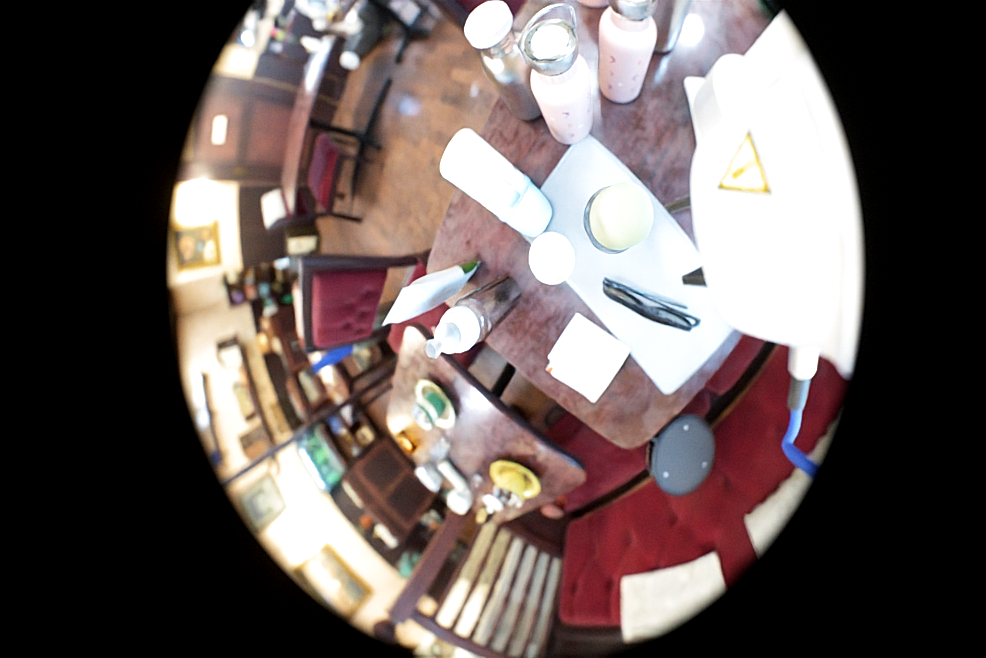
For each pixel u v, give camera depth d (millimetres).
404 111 1178
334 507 1098
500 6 131
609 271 300
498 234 358
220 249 835
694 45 181
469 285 395
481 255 376
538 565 521
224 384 862
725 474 268
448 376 459
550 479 405
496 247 363
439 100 1066
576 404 352
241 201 955
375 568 840
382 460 1672
